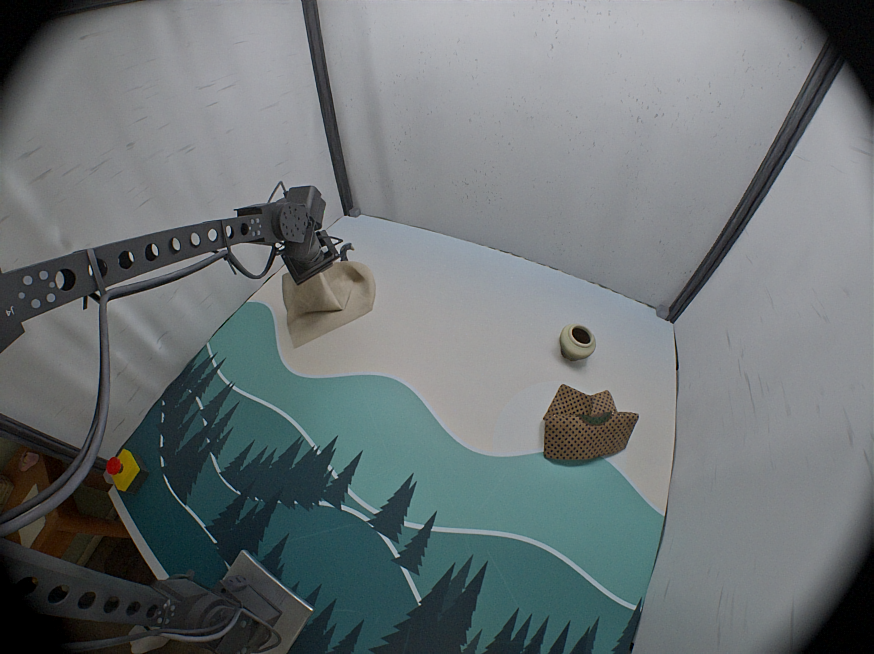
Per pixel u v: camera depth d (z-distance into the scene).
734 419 0.316
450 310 0.696
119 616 0.103
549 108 0.483
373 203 0.934
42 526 0.357
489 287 0.741
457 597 0.338
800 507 0.144
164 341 0.537
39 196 0.208
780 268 0.281
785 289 0.265
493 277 0.764
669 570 0.286
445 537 0.401
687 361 0.536
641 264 0.628
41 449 0.256
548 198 0.644
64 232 0.265
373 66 0.559
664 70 0.312
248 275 0.335
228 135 0.496
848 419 0.124
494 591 0.340
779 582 0.121
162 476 0.431
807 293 0.216
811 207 0.213
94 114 0.235
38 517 0.053
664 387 0.540
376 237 0.893
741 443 0.279
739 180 0.358
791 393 0.216
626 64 0.341
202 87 0.382
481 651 0.278
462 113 0.577
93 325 0.362
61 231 0.260
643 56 0.313
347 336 0.657
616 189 0.536
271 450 0.491
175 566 0.323
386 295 0.733
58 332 0.295
